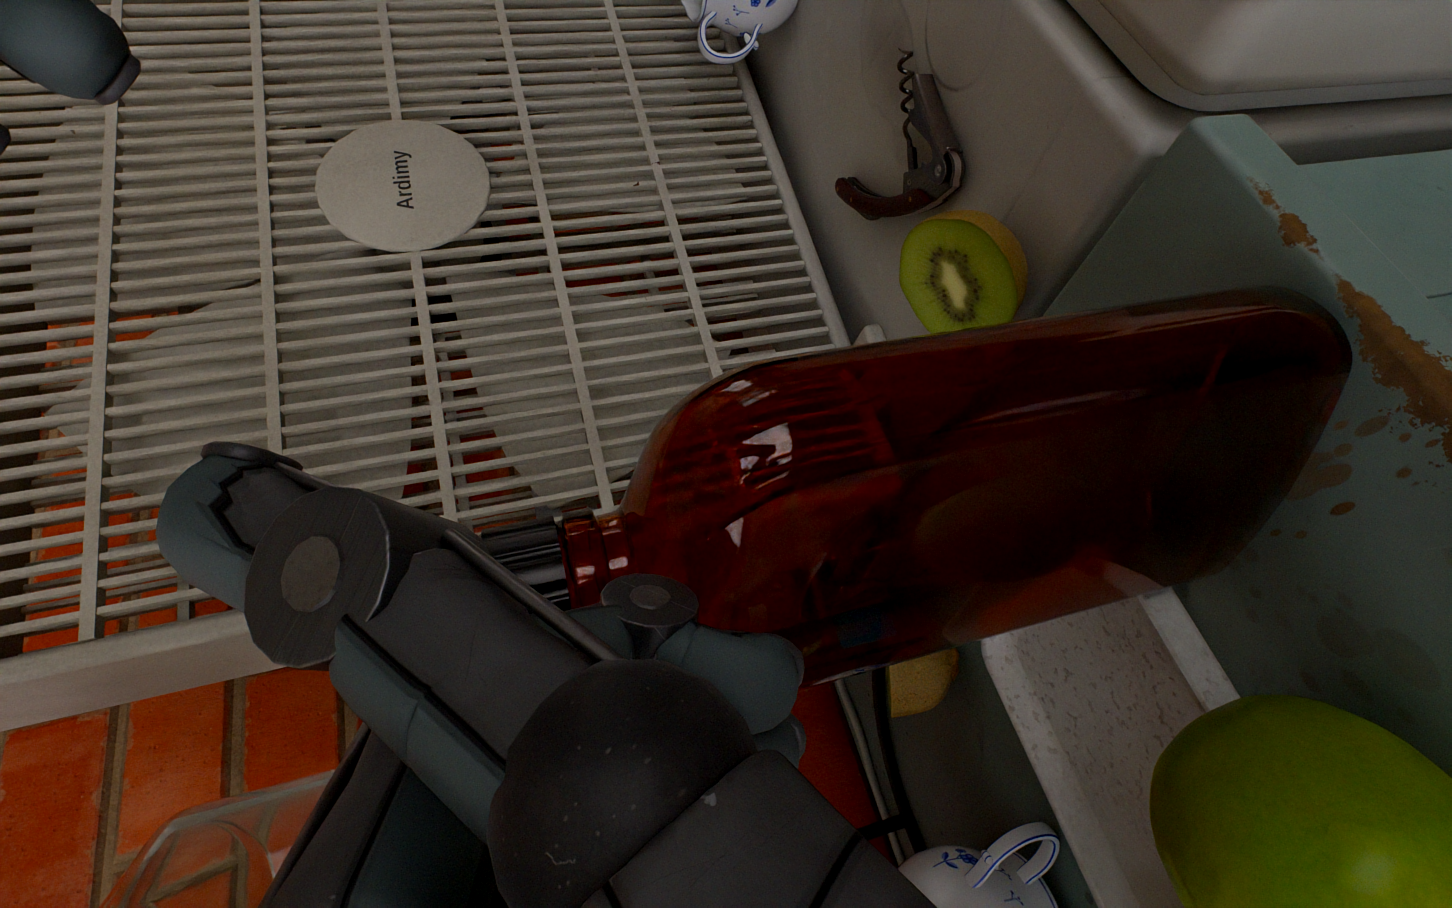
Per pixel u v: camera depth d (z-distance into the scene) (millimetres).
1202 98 265
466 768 69
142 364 386
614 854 61
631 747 64
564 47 530
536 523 166
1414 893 150
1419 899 149
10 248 458
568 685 72
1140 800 278
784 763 70
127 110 447
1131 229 245
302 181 449
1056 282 315
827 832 63
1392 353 179
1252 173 206
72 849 465
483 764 68
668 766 64
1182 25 242
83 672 334
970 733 395
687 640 123
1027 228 320
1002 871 340
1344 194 228
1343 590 199
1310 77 252
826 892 58
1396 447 182
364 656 76
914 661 372
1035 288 322
